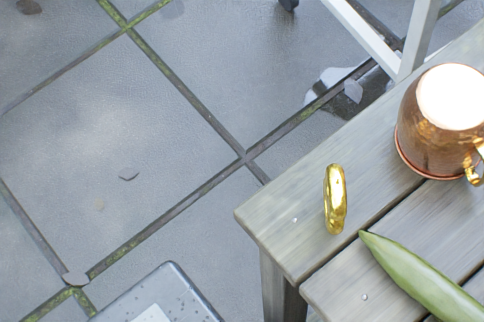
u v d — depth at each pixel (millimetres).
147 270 1599
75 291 1588
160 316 941
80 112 1766
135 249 1619
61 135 1742
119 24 1875
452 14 1856
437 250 742
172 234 1631
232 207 1654
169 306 950
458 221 754
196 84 1789
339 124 1733
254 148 1718
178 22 1866
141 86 1791
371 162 784
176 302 952
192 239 1625
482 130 704
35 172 1704
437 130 704
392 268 710
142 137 1734
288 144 1715
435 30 1836
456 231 750
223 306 1561
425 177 782
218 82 1789
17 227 1647
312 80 1784
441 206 761
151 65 1815
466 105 708
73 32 1863
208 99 1770
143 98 1777
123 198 1671
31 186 1689
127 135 1737
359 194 769
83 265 1607
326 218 732
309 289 729
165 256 1611
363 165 783
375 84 1775
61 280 1594
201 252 1612
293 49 1822
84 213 1658
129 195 1673
